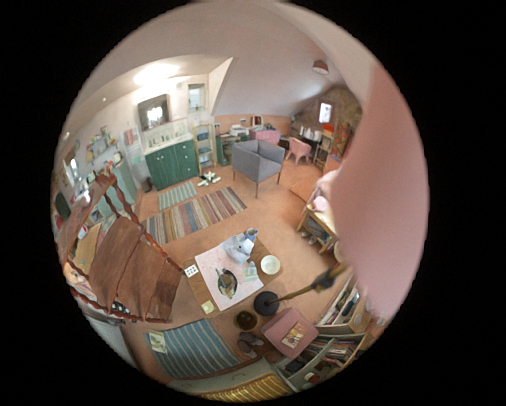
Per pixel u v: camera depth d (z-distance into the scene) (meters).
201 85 1.943
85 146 0.750
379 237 0.052
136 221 0.519
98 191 0.280
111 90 0.464
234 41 0.666
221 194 2.177
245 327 0.711
